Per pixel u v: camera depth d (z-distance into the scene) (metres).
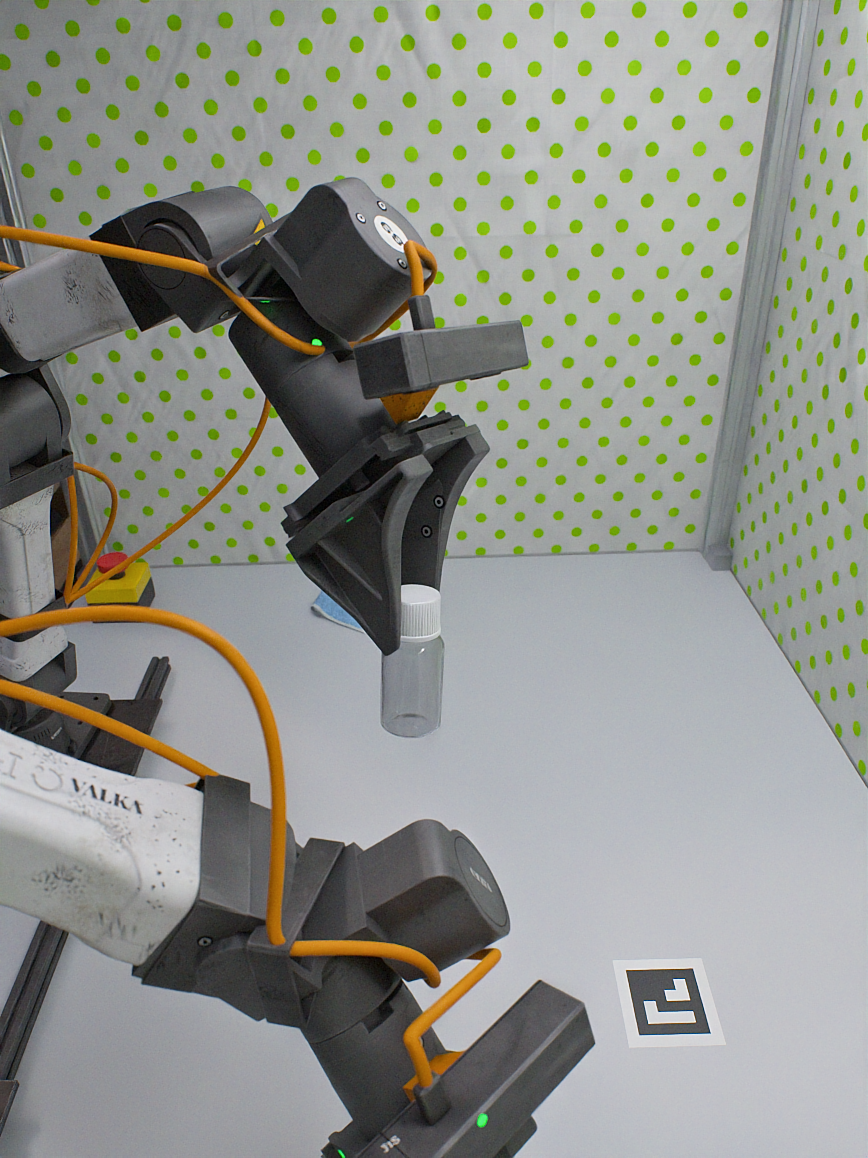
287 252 0.431
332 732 0.898
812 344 0.895
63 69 0.876
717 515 1.151
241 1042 0.607
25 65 0.872
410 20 0.861
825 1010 0.615
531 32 0.869
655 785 0.820
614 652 1.009
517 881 0.726
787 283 0.949
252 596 1.136
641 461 1.138
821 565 0.894
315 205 0.413
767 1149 0.533
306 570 0.469
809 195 0.884
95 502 1.150
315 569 0.474
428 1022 0.330
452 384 1.075
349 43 0.871
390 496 0.441
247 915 0.341
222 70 0.882
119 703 0.906
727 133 0.924
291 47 0.872
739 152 0.935
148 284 0.455
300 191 0.949
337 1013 0.393
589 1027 0.372
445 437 0.447
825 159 0.844
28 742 0.339
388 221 0.428
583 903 0.705
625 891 0.714
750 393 1.058
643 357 1.061
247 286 0.451
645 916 0.692
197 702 0.946
